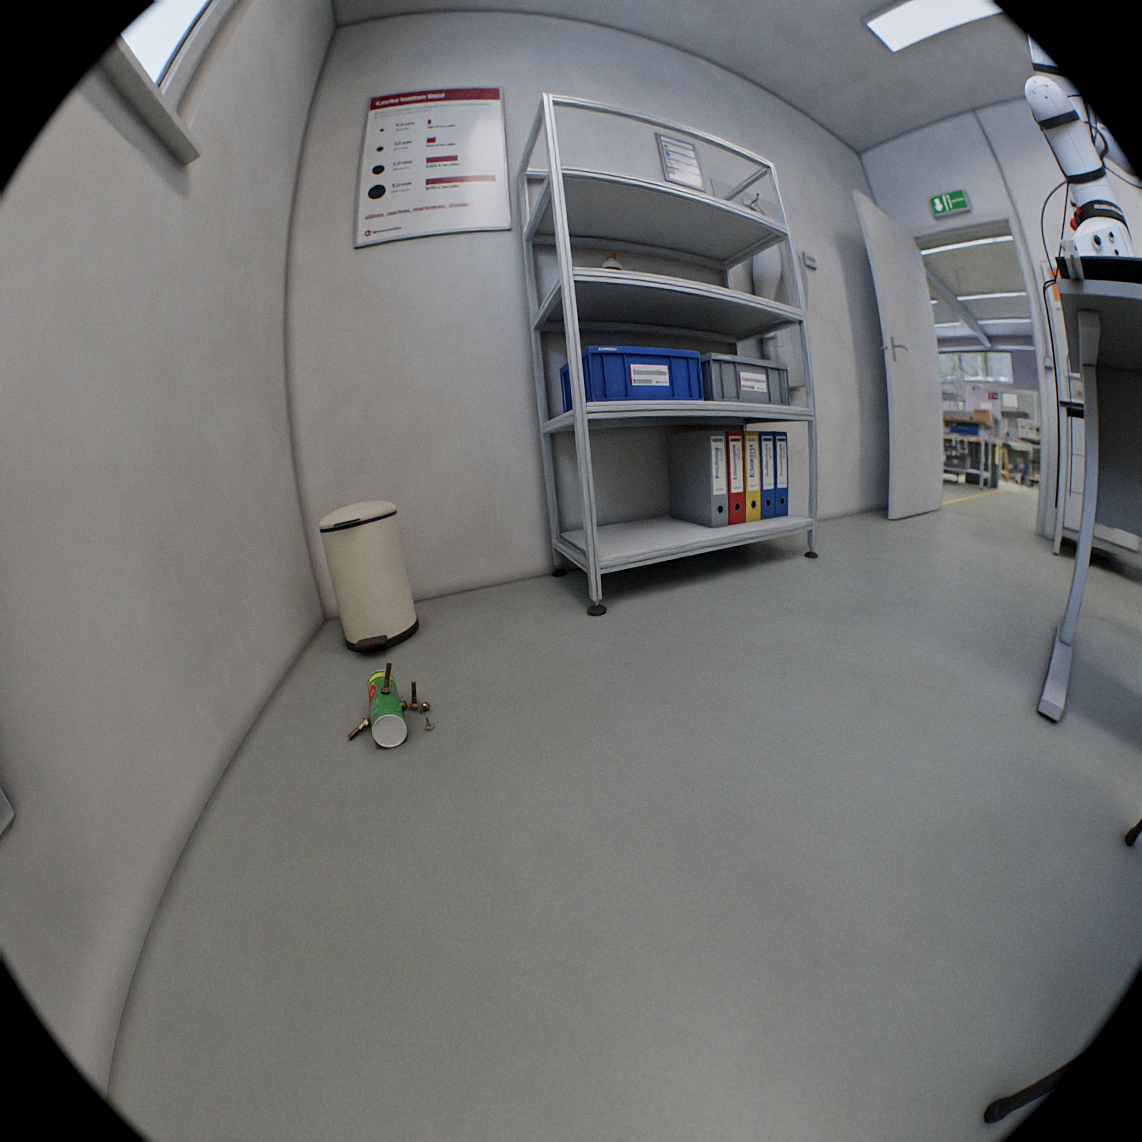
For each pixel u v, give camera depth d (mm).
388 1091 125
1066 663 336
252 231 608
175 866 271
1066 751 223
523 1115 125
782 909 285
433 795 513
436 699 766
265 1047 114
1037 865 138
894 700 536
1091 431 244
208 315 512
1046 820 172
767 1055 146
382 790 517
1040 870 129
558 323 1261
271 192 638
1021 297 2825
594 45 881
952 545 1281
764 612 978
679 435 1377
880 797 371
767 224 970
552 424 1227
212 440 608
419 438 1262
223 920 235
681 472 1417
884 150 1228
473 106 895
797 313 1092
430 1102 125
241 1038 108
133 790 248
